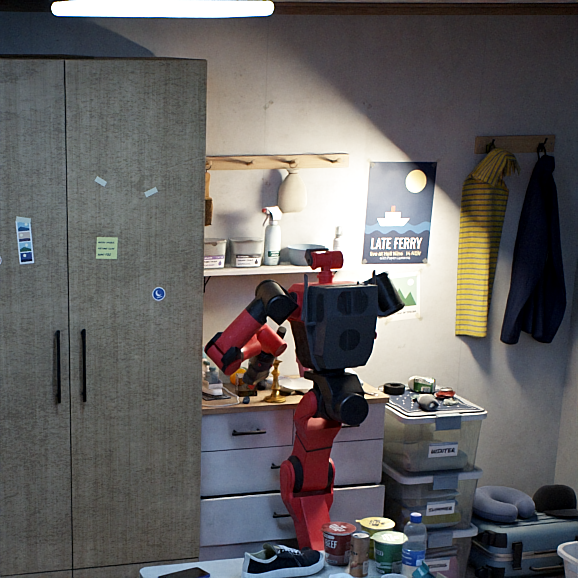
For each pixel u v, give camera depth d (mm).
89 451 4939
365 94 5426
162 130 4661
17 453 4870
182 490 5082
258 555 3802
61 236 4679
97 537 5049
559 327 5968
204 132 4701
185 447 5033
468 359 5899
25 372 4789
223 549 5368
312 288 4716
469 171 5640
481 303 5734
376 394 5384
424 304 5767
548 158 5631
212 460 5242
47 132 4563
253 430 5249
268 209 5362
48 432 4877
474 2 5336
